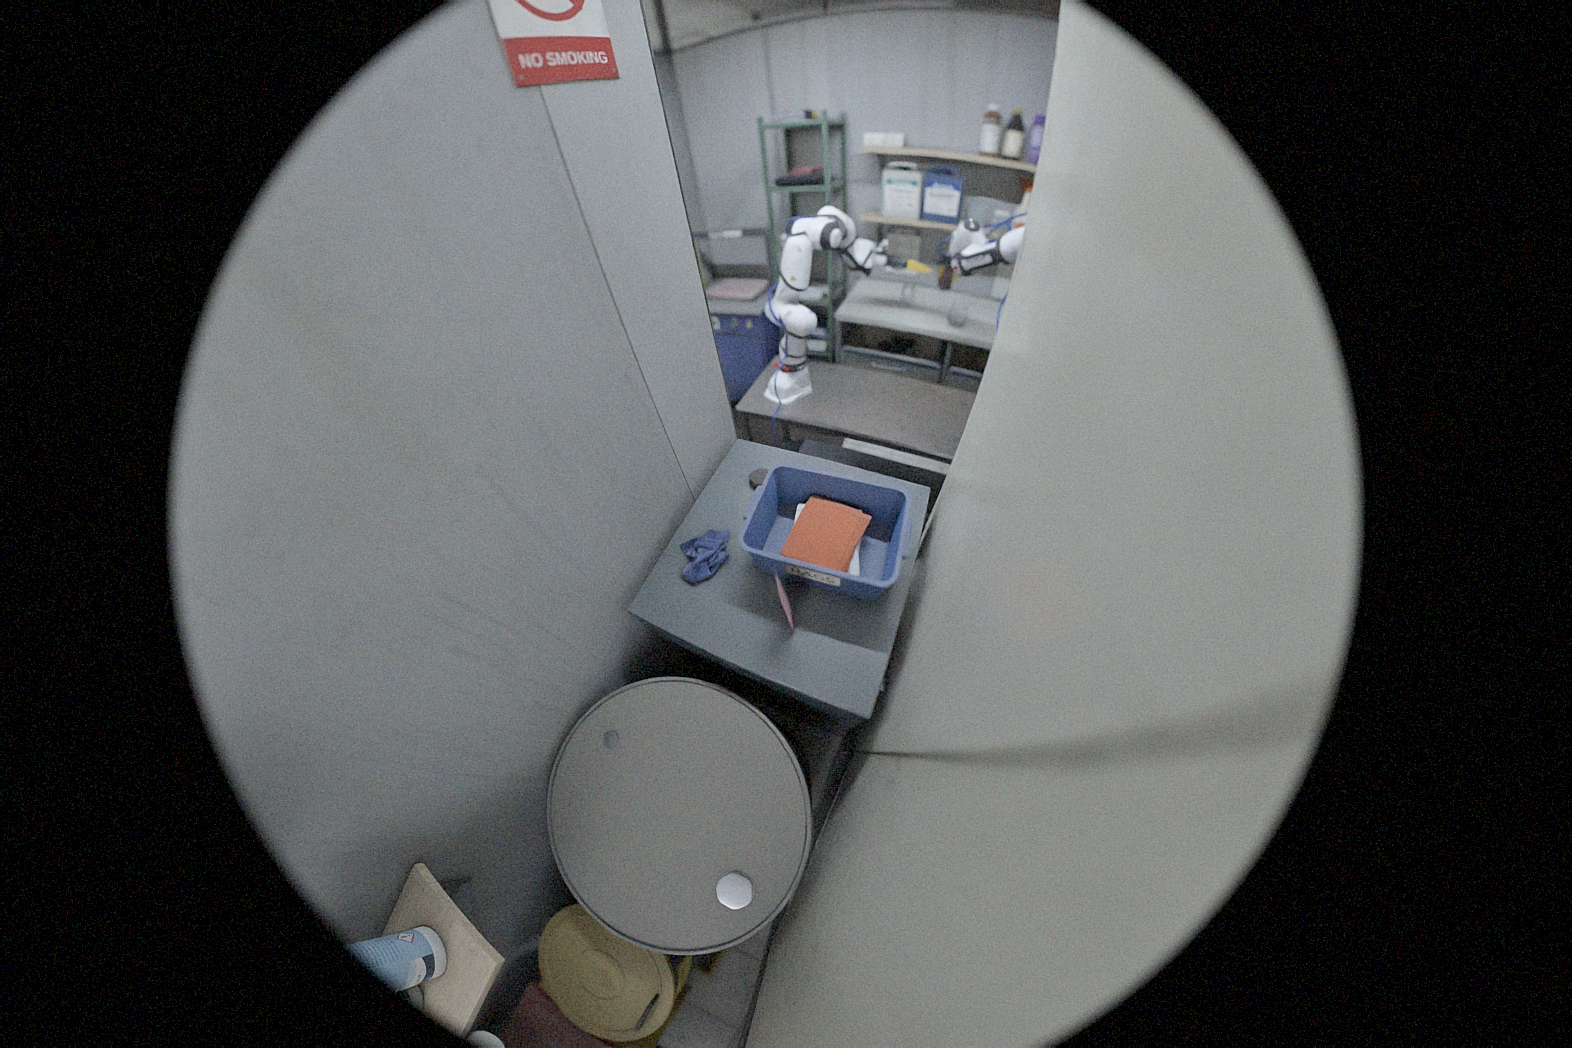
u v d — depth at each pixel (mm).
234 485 144
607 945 528
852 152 1407
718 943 427
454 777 422
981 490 447
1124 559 121
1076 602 153
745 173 1693
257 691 164
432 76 153
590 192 402
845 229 1144
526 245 358
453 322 316
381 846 281
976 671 267
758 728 673
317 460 219
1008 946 79
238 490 148
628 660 873
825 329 2125
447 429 353
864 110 1206
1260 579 50
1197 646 68
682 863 524
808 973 259
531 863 614
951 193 1273
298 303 159
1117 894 54
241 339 122
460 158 232
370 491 280
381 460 285
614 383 598
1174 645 78
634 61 330
